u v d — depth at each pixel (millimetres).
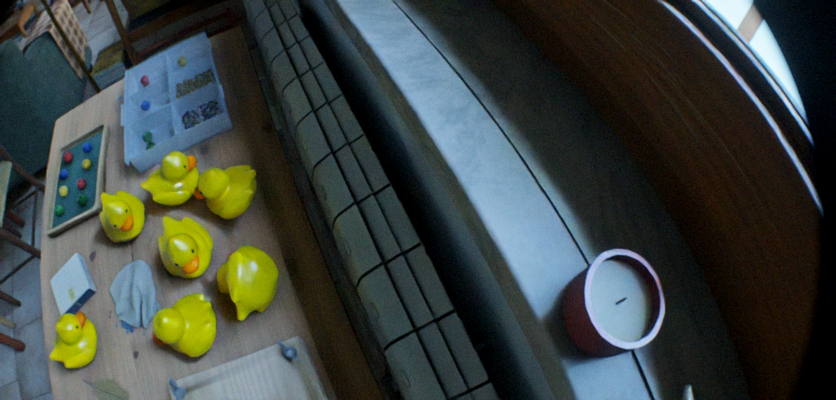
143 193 548
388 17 313
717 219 174
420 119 263
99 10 2180
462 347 381
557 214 233
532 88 276
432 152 264
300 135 524
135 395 422
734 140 142
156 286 486
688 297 206
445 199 424
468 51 293
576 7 216
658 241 223
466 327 529
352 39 331
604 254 183
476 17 315
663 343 195
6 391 1019
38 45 1077
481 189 238
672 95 176
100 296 478
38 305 1193
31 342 1124
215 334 428
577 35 231
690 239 216
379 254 437
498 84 277
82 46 1480
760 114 118
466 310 501
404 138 475
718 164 160
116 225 459
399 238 434
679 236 224
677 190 215
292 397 401
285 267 496
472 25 309
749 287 157
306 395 402
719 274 194
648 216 231
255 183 508
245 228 520
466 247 418
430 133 257
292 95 544
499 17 317
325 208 496
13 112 1004
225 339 458
